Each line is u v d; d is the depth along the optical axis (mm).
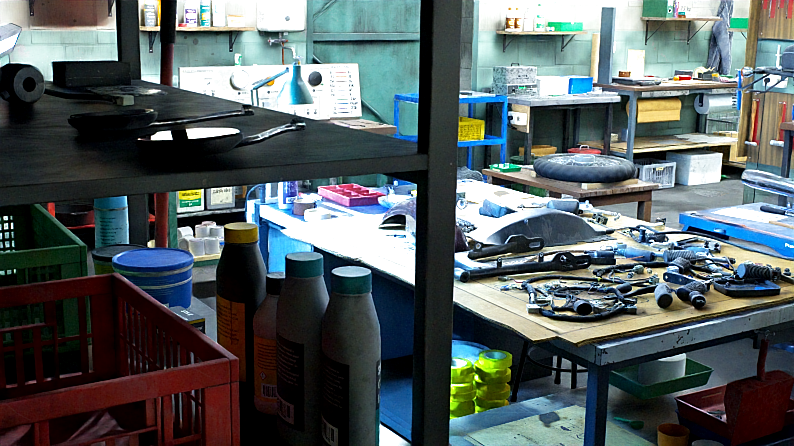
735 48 9630
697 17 8956
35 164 979
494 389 3553
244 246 1372
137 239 2058
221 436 1072
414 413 1175
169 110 1463
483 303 2719
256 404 1351
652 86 8169
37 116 1362
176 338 1189
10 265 1483
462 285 2876
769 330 2815
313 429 1228
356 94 5712
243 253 1368
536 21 8119
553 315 2582
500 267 2957
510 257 3186
